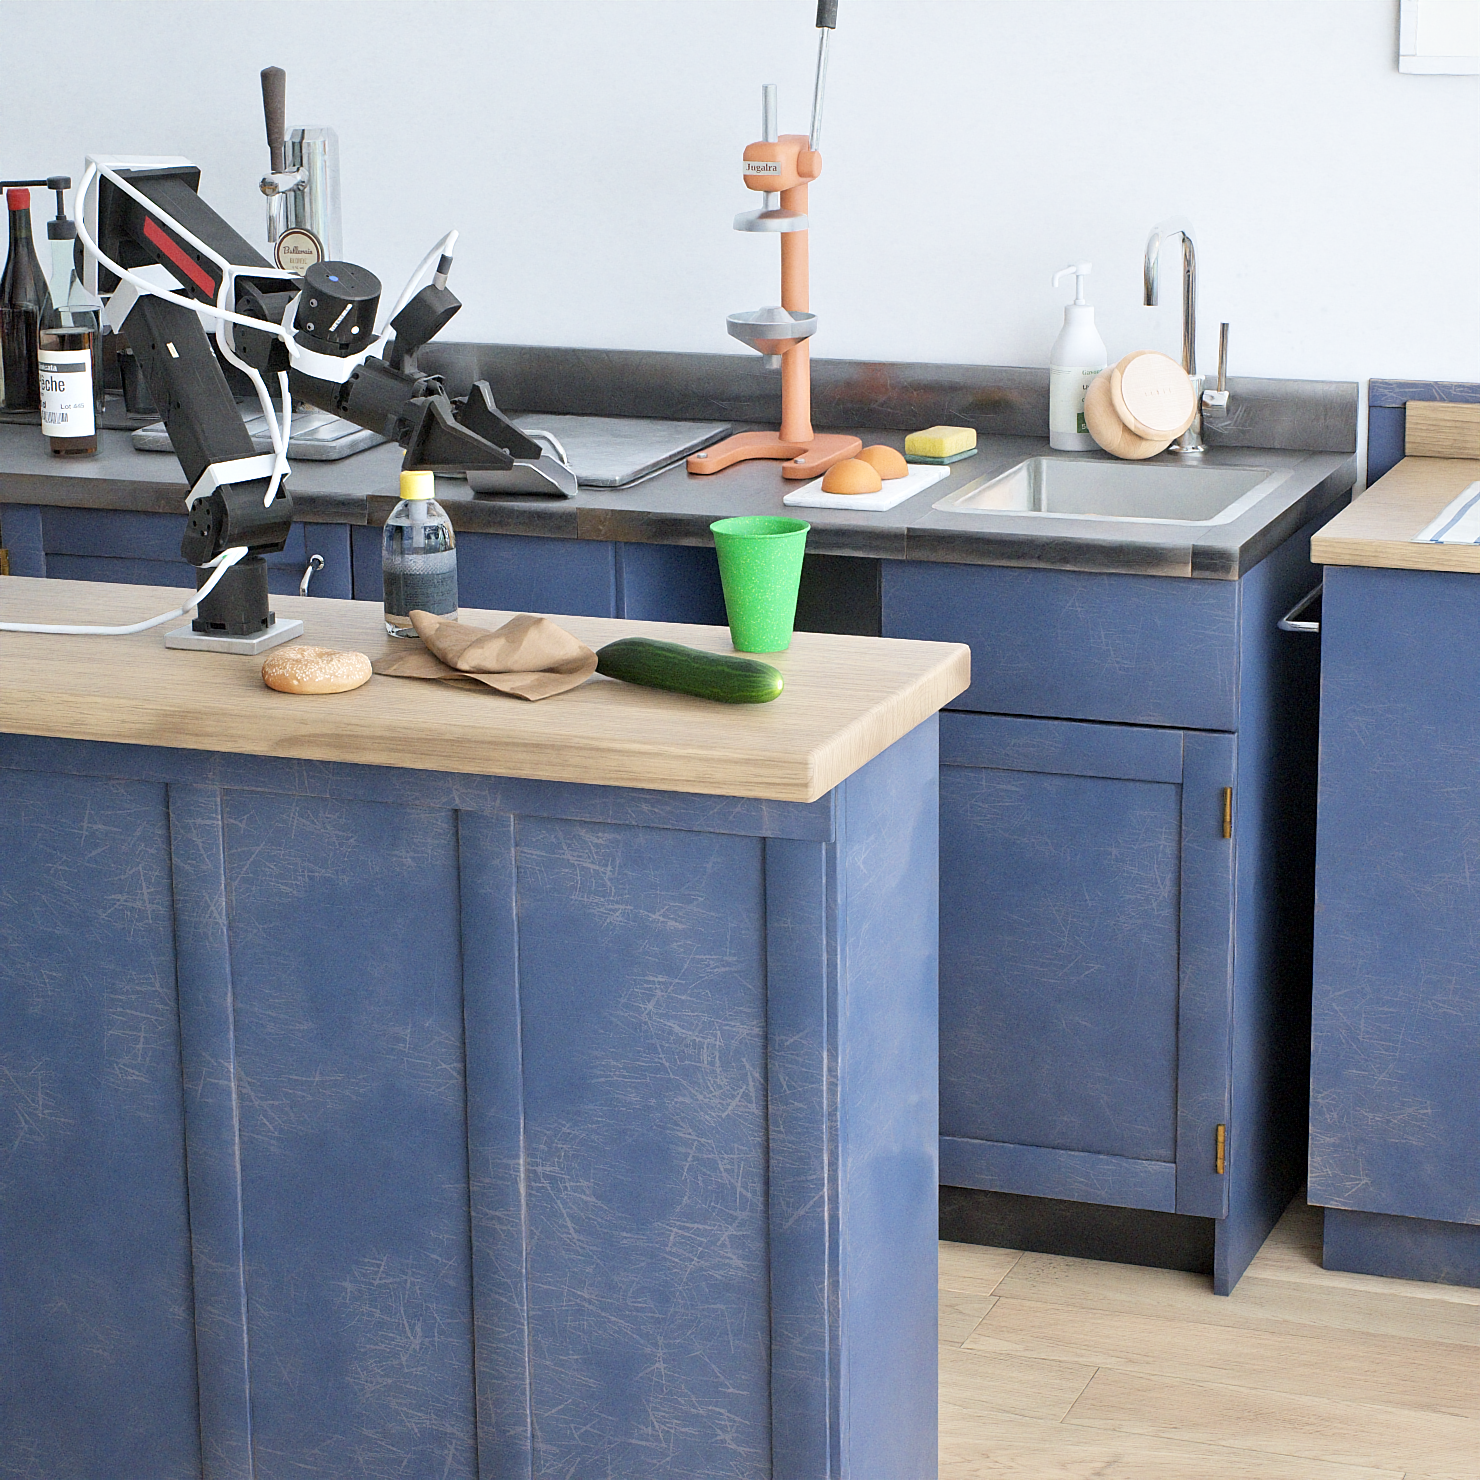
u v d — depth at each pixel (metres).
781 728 2.978
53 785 3.280
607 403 5.216
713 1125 3.129
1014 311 4.999
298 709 3.058
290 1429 3.349
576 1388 3.235
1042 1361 4.384
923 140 4.988
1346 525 4.408
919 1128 3.292
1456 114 4.737
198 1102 3.296
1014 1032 4.565
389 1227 3.264
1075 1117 4.563
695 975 3.103
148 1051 3.309
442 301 3.050
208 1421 3.371
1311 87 4.793
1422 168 4.767
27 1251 3.405
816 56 5.013
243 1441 3.362
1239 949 4.475
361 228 5.306
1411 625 4.354
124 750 3.238
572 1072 3.164
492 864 3.138
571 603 4.635
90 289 3.312
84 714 3.122
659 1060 3.133
